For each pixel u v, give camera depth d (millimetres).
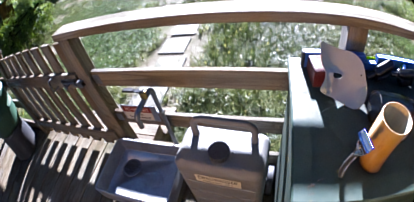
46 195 1264
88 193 1258
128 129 1303
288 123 697
